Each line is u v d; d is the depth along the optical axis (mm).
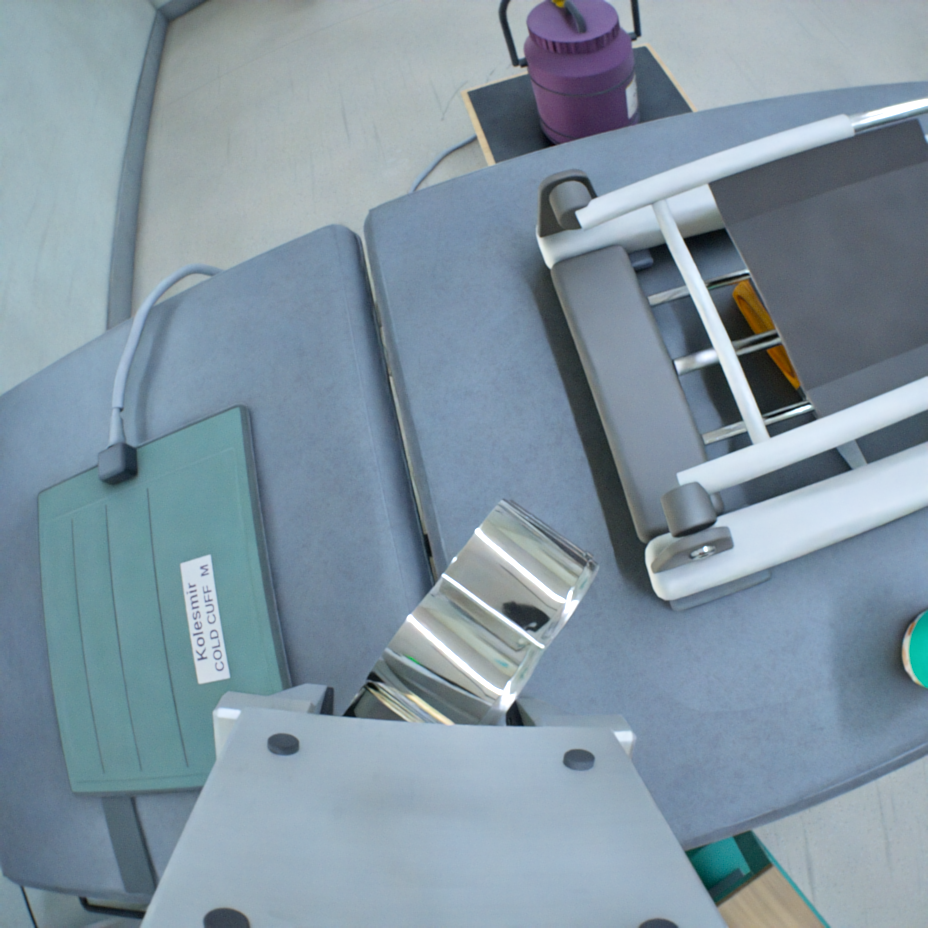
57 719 572
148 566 587
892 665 429
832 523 422
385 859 86
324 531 568
